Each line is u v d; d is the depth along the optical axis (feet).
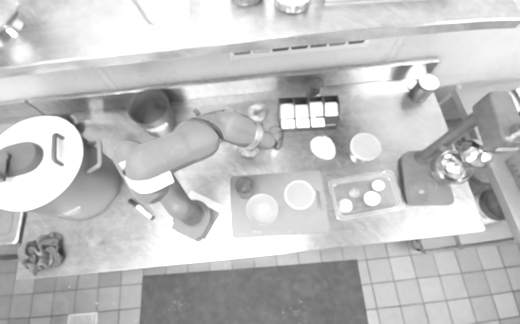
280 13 2.090
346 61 3.698
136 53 2.021
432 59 3.762
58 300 5.885
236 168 3.643
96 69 3.382
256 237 3.291
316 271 5.932
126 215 3.465
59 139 2.813
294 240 3.300
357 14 2.065
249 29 2.043
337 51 3.506
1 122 4.007
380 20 2.038
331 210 3.412
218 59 3.436
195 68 3.543
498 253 5.955
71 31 2.093
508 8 2.057
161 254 3.288
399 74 3.943
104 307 5.813
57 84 3.556
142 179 1.685
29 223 3.464
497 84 4.173
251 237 3.292
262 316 5.656
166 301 5.810
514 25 2.096
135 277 6.007
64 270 3.253
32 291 5.963
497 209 4.086
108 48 2.021
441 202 3.318
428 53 3.701
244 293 5.819
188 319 5.679
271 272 5.949
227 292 5.835
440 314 5.581
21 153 2.668
